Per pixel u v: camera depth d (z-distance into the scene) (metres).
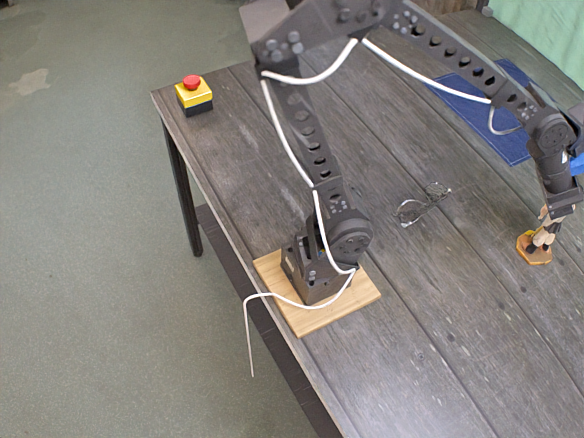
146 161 1.998
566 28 1.212
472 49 0.498
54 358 1.472
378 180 0.999
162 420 1.375
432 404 0.723
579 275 0.866
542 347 0.777
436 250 0.899
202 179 0.991
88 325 1.552
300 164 1.021
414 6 0.445
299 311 0.808
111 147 2.047
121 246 1.745
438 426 0.701
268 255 0.872
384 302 0.833
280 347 1.292
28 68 2.436
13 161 1.999
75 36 2.616
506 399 0.723
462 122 1.119
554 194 0.735
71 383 1.425
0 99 2.276
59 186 1.912
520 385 0.736
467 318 0.815
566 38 1.232
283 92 0.484
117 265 1.696
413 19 0.437
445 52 0.517
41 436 1.306
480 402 0.722
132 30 2.627
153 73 2.365
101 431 1.339
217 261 1.718
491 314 0.819
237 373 1.476
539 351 0.773
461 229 0.929
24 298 1.598
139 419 1.372
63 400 1.388
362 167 1.020
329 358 0.771
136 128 2.119
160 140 2.073
